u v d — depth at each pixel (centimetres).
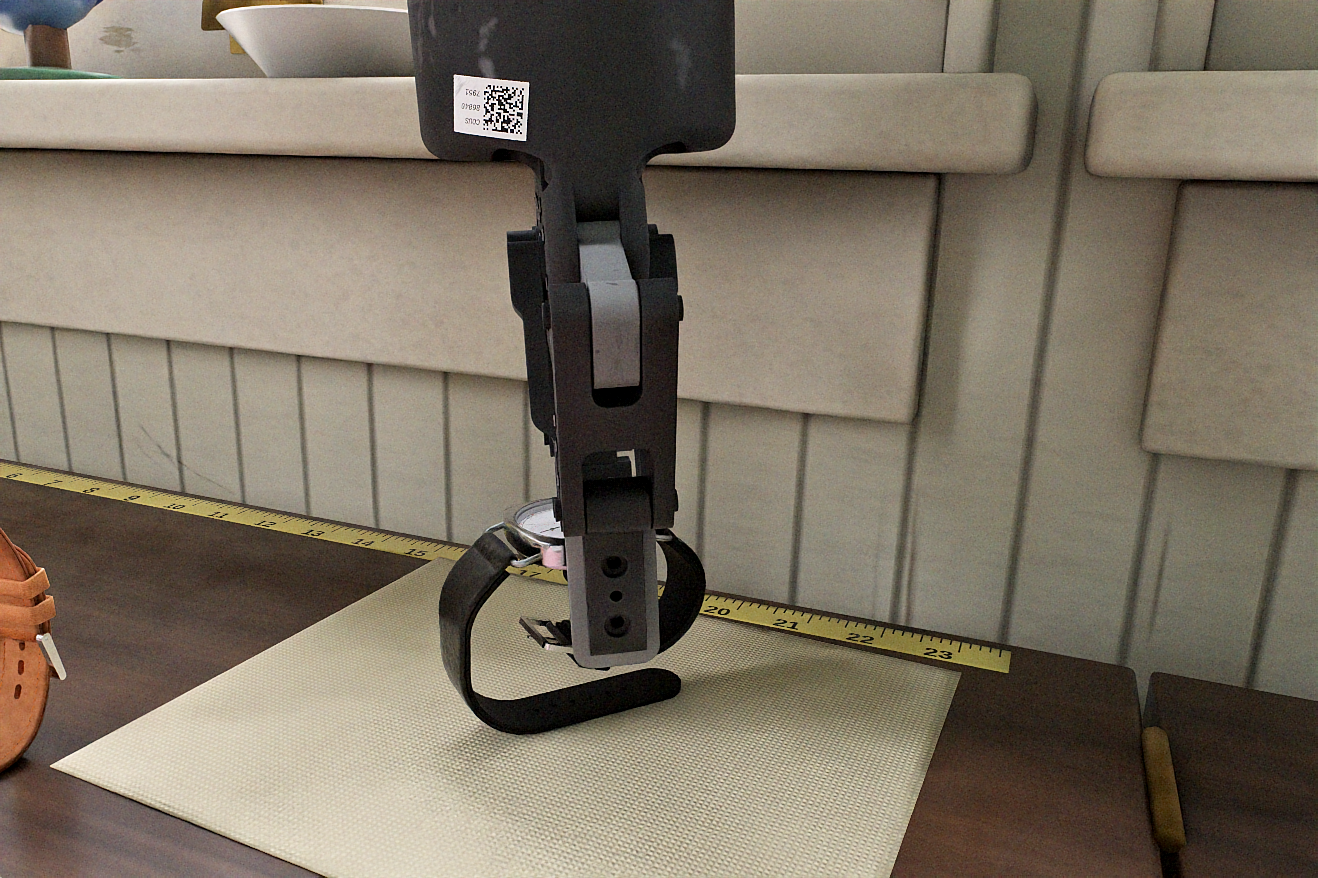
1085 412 35.6
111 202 48.3
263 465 50.9
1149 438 33.5
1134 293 34.2
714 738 27.2
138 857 22.0
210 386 51.0
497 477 45.7
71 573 36.8
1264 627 35.1
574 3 19.7
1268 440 32.2
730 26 22.3
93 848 22.2
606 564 23.9
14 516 42.4
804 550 40.9
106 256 49.3
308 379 48.5
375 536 41.3
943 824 23.9
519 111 20.4
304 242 44.6
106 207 48.5
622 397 20.1
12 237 51.4
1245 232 31.1
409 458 47.3
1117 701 29.8
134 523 42.0
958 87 28.8
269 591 35.7
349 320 44.7
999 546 37.9
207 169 45.7
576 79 20.1
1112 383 35.1
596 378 19.3
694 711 28.5
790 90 30.6
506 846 22.6
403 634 32.7
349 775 25.1
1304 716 29.3
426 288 42.8
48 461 56.9
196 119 39.3
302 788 24.5
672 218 37.9
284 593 35.6
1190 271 31.9
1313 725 28.8
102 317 50.3
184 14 52.0
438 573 37.6
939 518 38.5
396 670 30.3
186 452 52.7
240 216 45.6
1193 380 32.6
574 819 23.6
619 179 20.8
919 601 39.6
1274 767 26.7
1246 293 31.5
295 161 43.8
